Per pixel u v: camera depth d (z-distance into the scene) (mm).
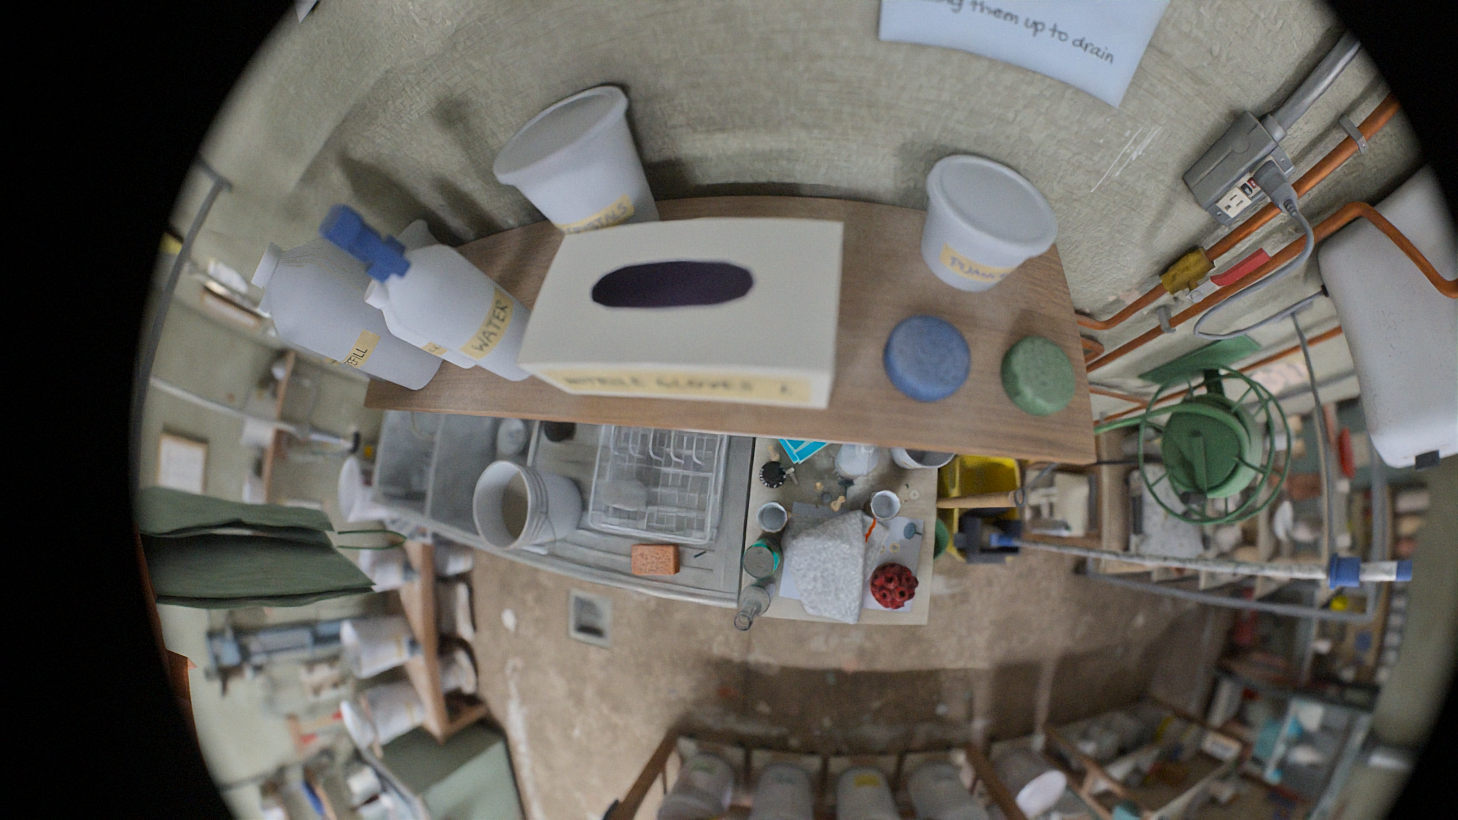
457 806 662
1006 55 124
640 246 205
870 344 266
